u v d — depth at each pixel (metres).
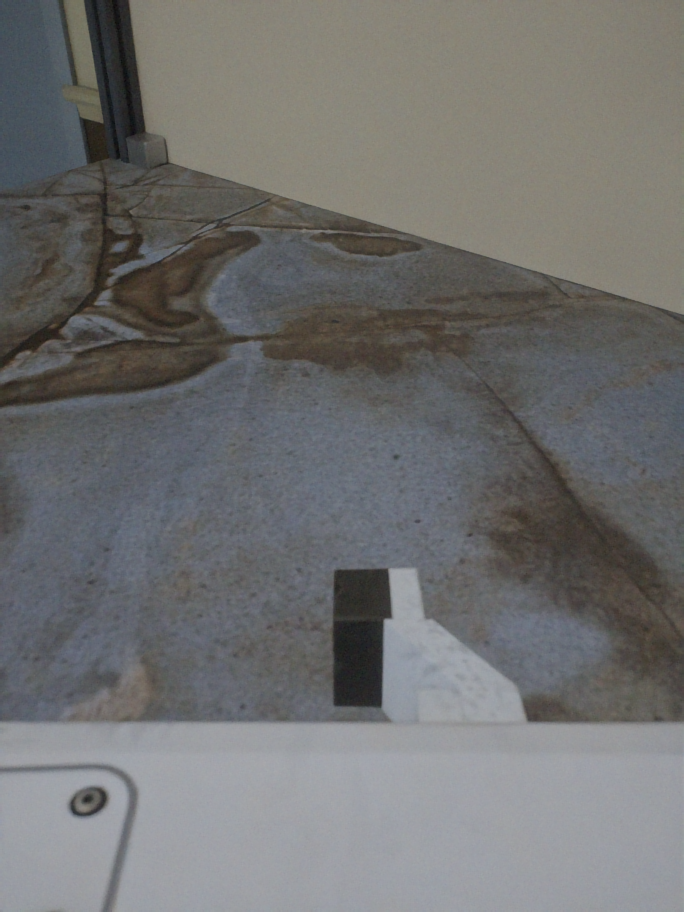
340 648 0.124
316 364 0.502
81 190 0.742
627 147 0.534
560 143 0.560
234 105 0.722
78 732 0.088
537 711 0.302
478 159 0.604
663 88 0.503
